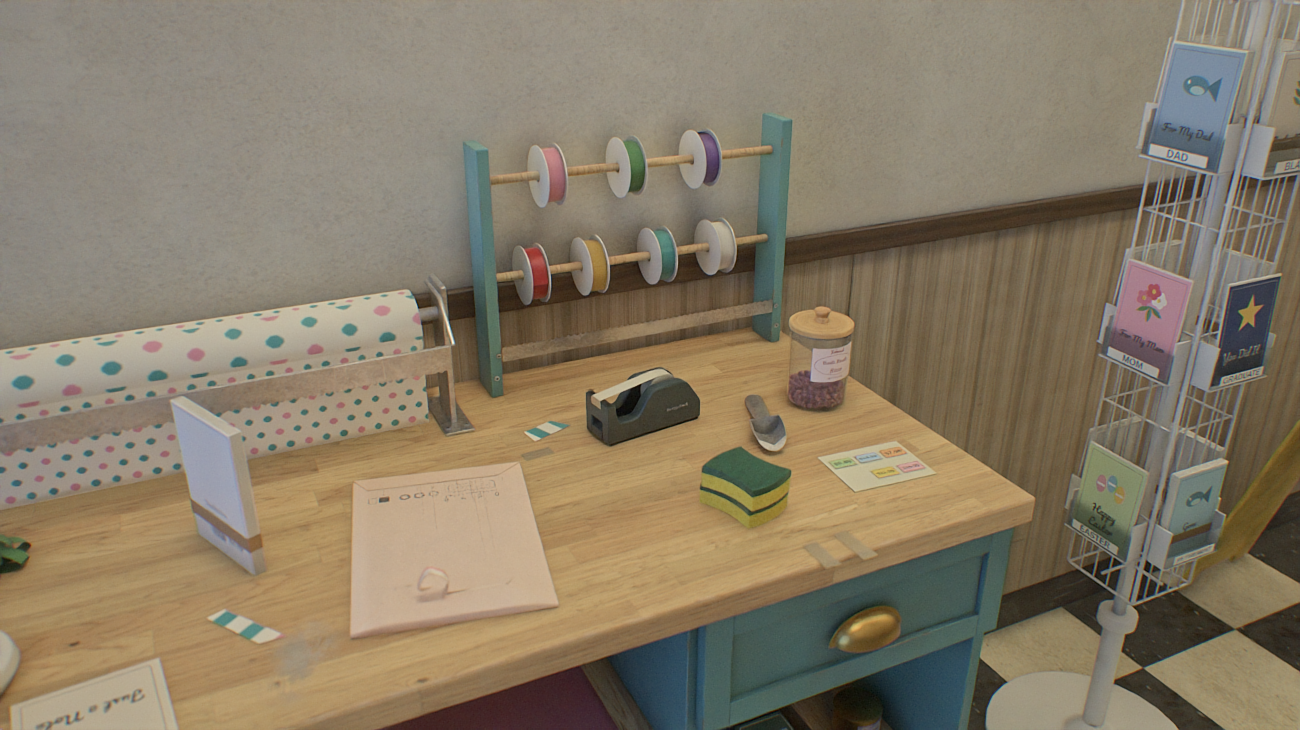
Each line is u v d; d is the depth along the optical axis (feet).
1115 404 5.813
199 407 3.538
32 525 3.863
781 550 3.744
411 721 4.204
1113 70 6.217
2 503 3.853
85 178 4.010
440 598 3.426
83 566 3.631
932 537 3.890
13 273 4.023
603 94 4.827
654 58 4.872
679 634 3.744
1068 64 6.039
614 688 4.389
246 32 4.066
